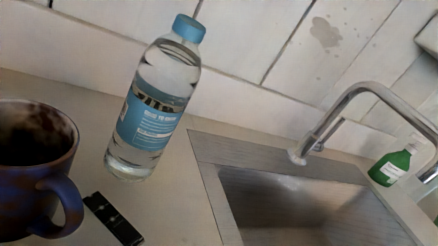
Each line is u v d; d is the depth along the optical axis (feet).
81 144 1.160
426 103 2.772
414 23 2.017
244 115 1.956
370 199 2.334
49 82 1.348
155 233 1.022
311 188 2.061
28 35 1.210
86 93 1.426
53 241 0.830
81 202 0.697
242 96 1.837
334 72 2.066
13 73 1.271
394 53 2.154
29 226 0.763
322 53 1.909
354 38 1.916
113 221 0.969
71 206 0.672
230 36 1.603
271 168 1.780
